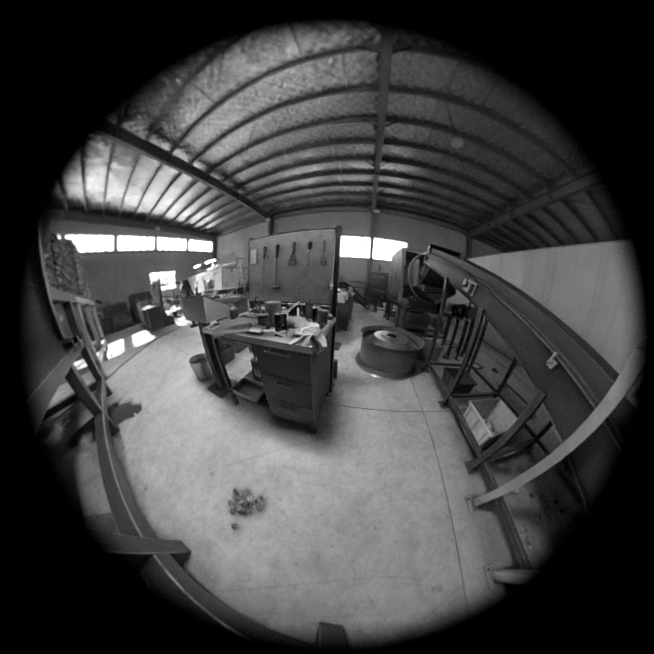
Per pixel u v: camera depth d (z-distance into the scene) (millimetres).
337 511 439
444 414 1103
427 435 919
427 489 483
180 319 3978
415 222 8613
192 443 615
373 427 1084
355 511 435
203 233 10069
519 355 435
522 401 847
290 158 3844
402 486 553
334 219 9969
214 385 1317
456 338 3461
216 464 558
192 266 10452
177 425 684
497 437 500
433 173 3508
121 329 2319
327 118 1640
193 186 3346
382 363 1770
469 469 491
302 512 419
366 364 1966
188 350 1941
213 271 9322
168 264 7448
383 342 1866
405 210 8290
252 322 954
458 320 1992
